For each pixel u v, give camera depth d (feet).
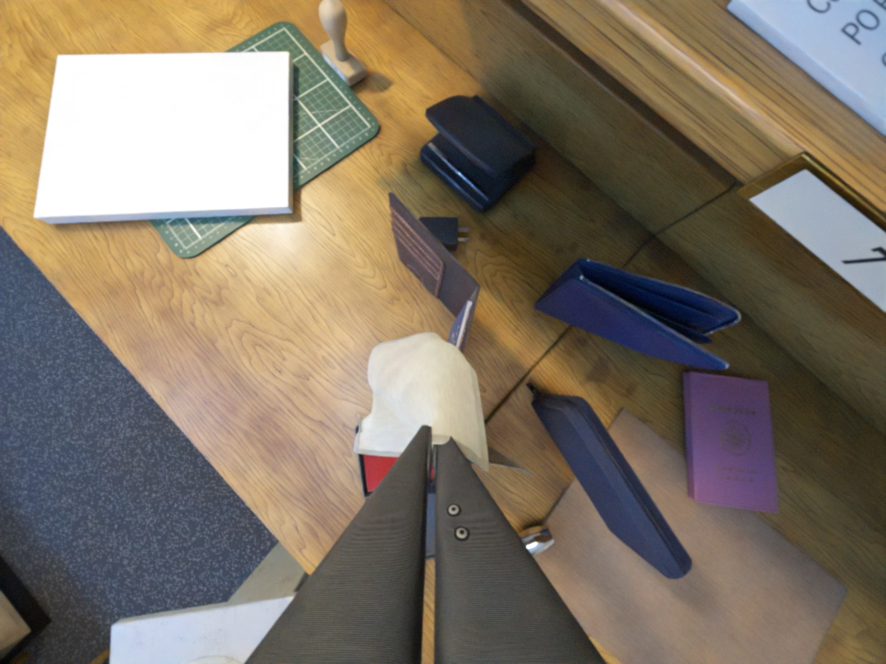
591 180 1.329
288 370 1.147
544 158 1.344
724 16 0.213
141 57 1.270
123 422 3.866
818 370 1.203
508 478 1.117
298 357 1.157
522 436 1.144
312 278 1.210
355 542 0.291
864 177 0.196
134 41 1.352
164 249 1.203
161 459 3.815
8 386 3.878
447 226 1.190
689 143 1.003
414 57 1.401
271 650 0.216
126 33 1.357
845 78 0.199
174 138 1.216
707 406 1.150
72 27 1.350
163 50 1.351
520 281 1.245
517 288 1.239
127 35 1.355
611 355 1.210
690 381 1.166
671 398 1.192
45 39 1.334
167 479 3.780
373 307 1.201
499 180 1.258
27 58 1.315
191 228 1.210
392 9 1.440
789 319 1.141
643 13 0.210
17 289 4.081
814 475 1.167
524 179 1.322
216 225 1.217
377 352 1.014
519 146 1.152
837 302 0.990
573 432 0.875
